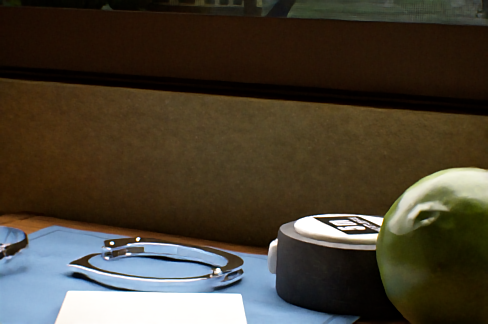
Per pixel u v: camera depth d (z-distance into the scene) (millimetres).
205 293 487
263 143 626
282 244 503
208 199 646
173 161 654
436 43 606
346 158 604
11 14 736
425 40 608
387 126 591
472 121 570
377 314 483
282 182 623
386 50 619
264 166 627
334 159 607
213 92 662
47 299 493
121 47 699
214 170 642
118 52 700
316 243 485
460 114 588
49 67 726
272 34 650
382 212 598
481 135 568
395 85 619
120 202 675
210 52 670
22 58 735
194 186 650
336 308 482
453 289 416
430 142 581
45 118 693
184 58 679
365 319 485
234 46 662
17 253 535
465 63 600
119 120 668
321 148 610
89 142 680
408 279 426
